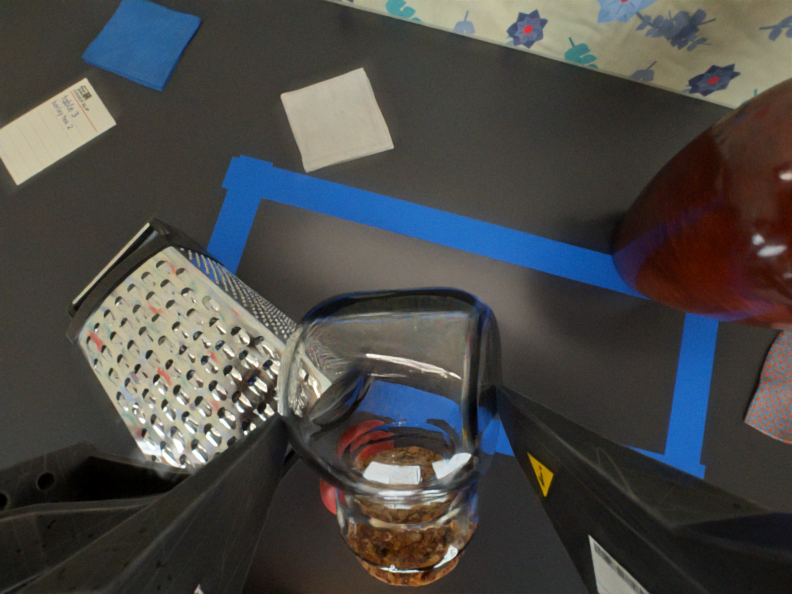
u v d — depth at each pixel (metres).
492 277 0.325
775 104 0.176
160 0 0.357
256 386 0.190
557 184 0.340
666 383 0.316
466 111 0.349
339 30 0.358
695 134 0.353
